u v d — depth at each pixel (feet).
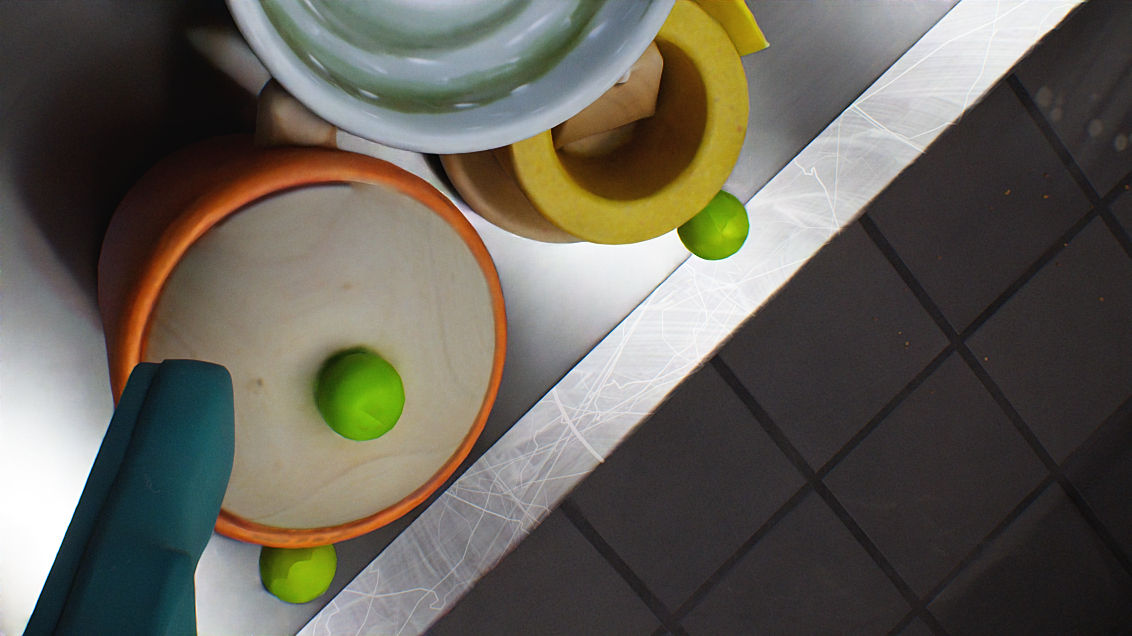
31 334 1.368
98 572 0.680
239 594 1.465
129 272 1.183
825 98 1.536
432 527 1.720
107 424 1.401
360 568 1.494
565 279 1.497
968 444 5.420
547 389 1.514
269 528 1.219
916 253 5.226
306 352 1.140
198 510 0.748
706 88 1.372
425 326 1.169
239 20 1.156
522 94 1.254
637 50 1.256
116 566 0.683
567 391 1.734
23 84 1.327
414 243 1.180
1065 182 5.329
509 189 1.437
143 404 0.765
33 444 1.386
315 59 1.201
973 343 5.350
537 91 1.255
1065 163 5.319
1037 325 5.407
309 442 1.155
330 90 1.192
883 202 5.156
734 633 5.305
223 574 1.457
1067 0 1.814
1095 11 5.235
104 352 1.388
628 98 1.378
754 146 1.525
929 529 5.442
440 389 1.184
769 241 1.768
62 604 0.671
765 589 5.306
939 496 5.428
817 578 5.354
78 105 1.342
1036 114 5.253
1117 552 5.679
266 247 1.150
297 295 1.142
